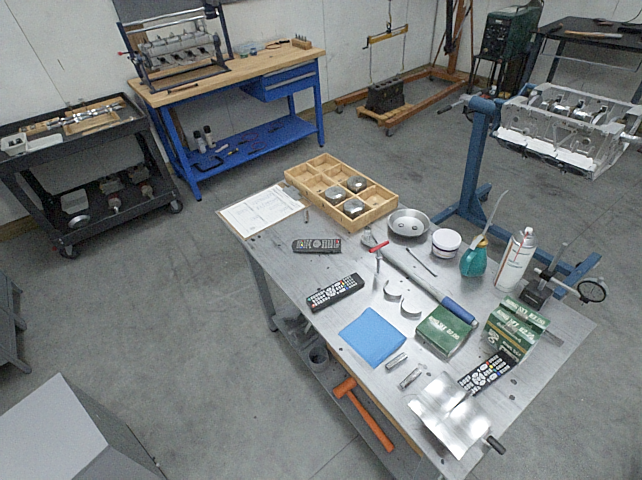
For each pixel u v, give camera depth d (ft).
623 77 10.412
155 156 8.248
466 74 13.823
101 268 8.188
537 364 2.843
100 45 8.299
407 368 2.902
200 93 8.169
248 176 10.630
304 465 4.944
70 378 6.201
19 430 3.796
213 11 8.584
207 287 7.507
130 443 4.606
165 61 7.873
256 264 5.266
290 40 10.563
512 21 9.939
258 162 11.195
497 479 4.654
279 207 4.624
